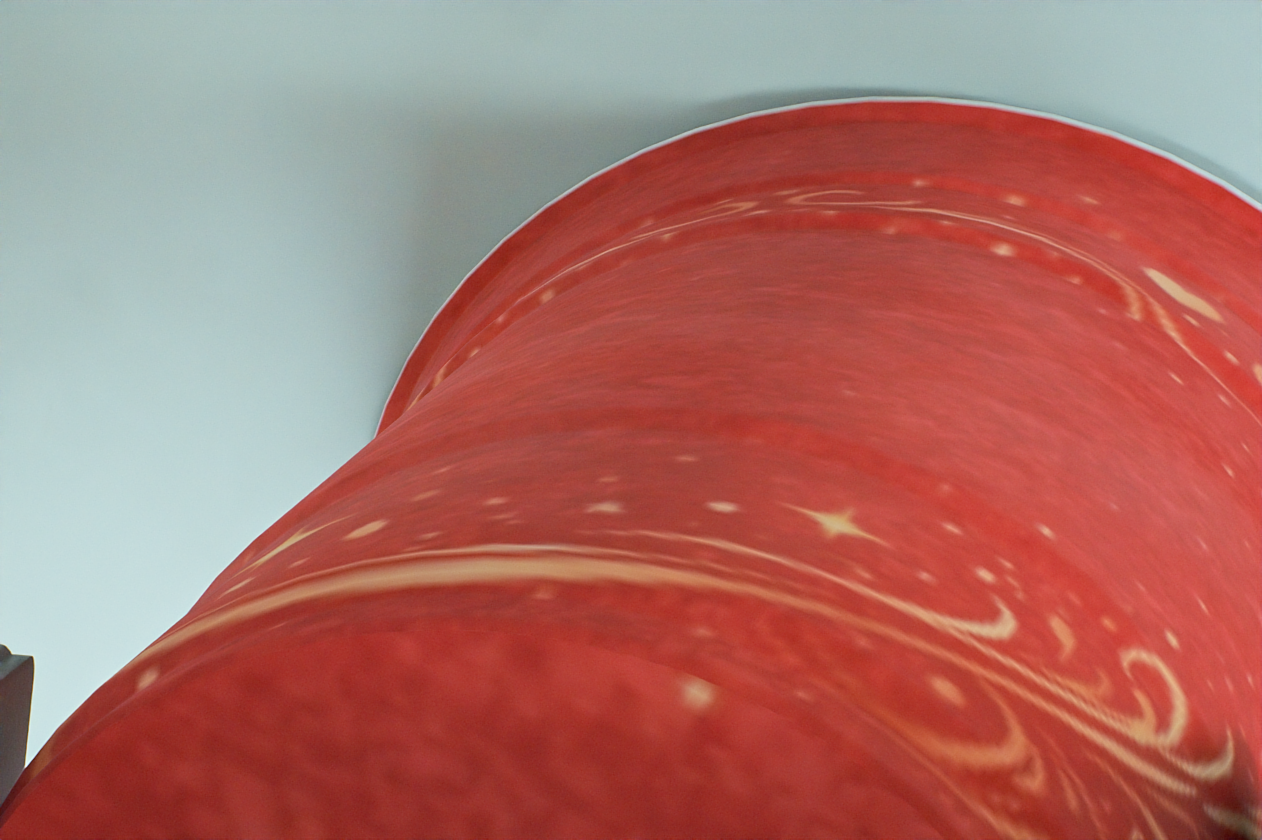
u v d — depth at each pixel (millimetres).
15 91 241
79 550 248
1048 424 167
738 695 123
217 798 128
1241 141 222
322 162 237
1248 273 213
